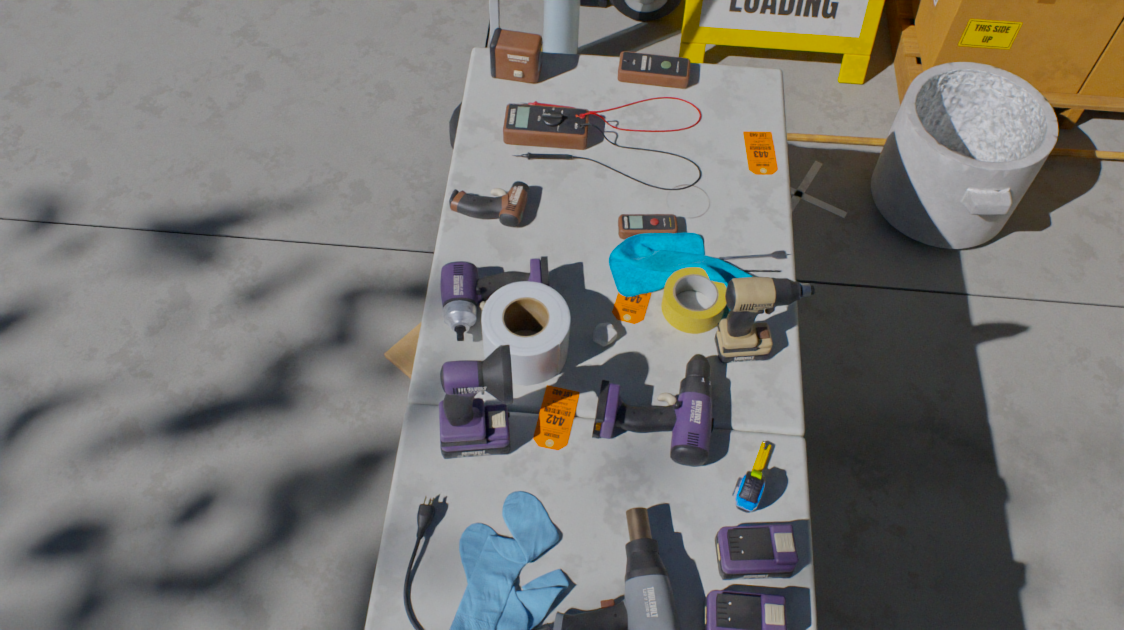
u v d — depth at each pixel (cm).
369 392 263.5
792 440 175.7
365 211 297.0
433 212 297.2
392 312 277.5
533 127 210.0
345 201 299.0
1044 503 249.4
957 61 306.9
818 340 274.7
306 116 317.8
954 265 289.6
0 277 281.8
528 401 179.1
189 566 237.0
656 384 181.4
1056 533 245.1
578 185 207.0
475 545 164.0
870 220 298.3
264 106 319.9
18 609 230.8
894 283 285.7
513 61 218.2
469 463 172.2
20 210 295.0
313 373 266.4
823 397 264.9
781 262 197.0
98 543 239.7
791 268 196.3
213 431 256.5
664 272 194.0
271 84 325.3
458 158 210.6
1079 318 280.2
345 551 239.7
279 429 257.2
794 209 300.1
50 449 253.0
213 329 273.4
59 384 263.3
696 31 321.8
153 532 241.5
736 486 165.1
